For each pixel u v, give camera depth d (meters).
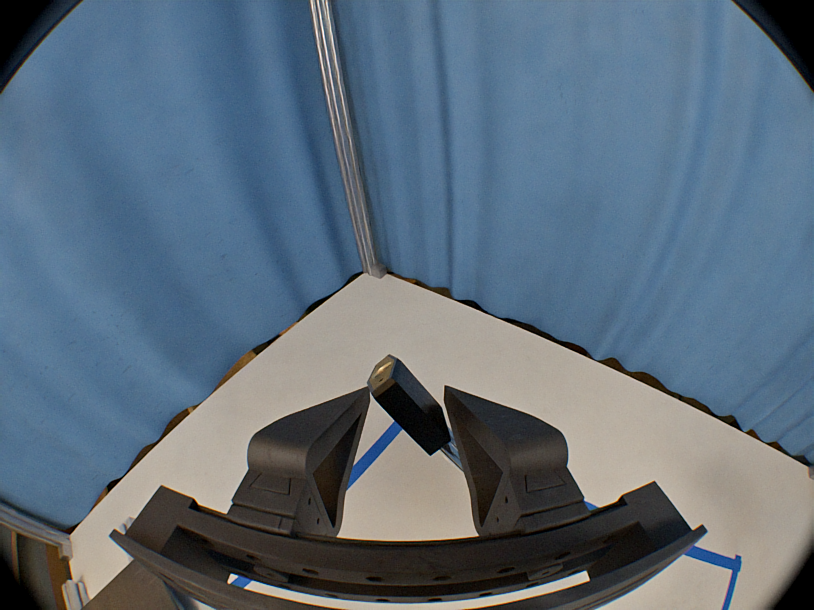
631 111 0.180
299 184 0.452
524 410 0.365
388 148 0.439
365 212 0.565
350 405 0.104
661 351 0.321
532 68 0.218
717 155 0.135
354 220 0.573
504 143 0.308
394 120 0.397
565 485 0.055
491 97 0.278
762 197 0.110
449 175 0.404
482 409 0.095
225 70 0.246
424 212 0.488
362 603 0.192
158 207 0.278
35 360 0.147
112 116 0.158
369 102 0.393
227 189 0.346
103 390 0.255
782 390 0.136
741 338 0.192
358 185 0.519
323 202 0.511
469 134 0.338
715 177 0.149
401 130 0.404
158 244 0.299
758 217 0.124
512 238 0.395
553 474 0.059
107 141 0.169
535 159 0.301
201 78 0.224
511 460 0.061
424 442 0.110
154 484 0.286
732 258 0.175
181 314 0.363
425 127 0.373
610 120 0.204
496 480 0.088
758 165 0.097
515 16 0.177
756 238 0.135
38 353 0.150
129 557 0.152
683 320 0.270
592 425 0.323
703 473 0.202
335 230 0.575
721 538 0.116
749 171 0.110
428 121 0.365
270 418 0.396
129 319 0.275
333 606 0.187
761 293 0.148
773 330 0.144
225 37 0.212
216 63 0.228
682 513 0.178
